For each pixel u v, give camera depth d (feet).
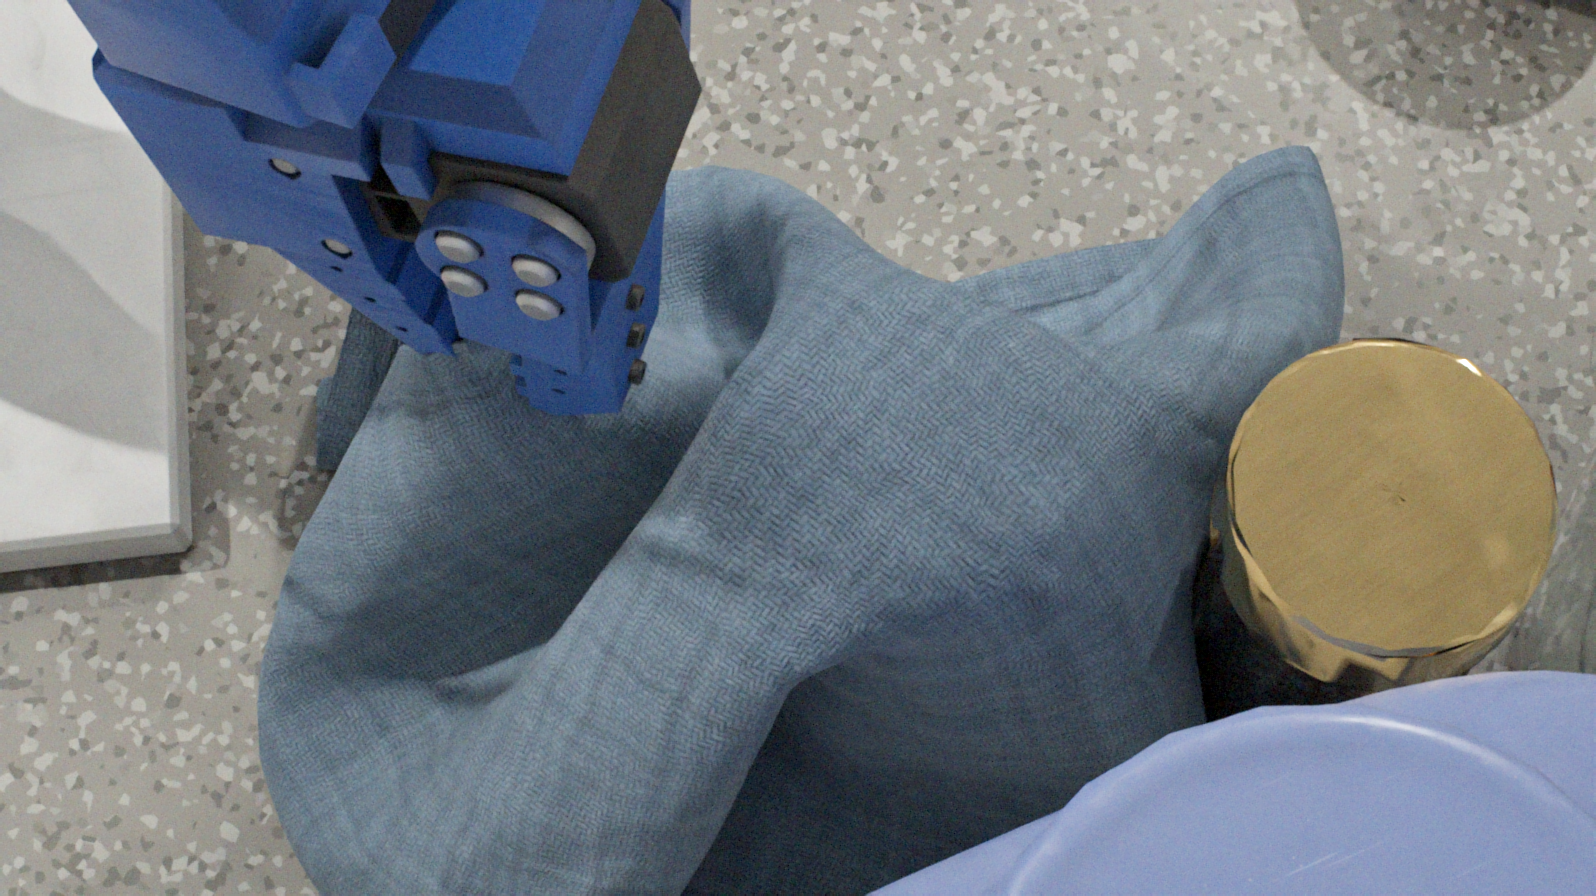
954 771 1.484
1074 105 1.794
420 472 1.401
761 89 1.802
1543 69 1.799
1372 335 1.733
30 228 1.727
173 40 0.978
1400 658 1.284
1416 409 1.325
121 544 1.666
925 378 1.322
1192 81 1.799
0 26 1.781
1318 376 1.332
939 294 1.345
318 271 1.277
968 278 1.746
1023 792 1.488
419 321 1.303
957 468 1.306
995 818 1.538
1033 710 1.385
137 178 1.738
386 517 1.431
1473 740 0.674
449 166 1.099
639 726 1.345
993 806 1.525
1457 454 1.316
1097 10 1.819
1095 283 1.744
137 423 1.678
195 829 1.634
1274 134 1.784
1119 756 1.420
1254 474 1.315
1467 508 1.307
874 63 1.807
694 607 1.321
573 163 1.082
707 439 1.333
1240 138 1.783
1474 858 0.663
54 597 1.687
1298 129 1.785
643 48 1.110
